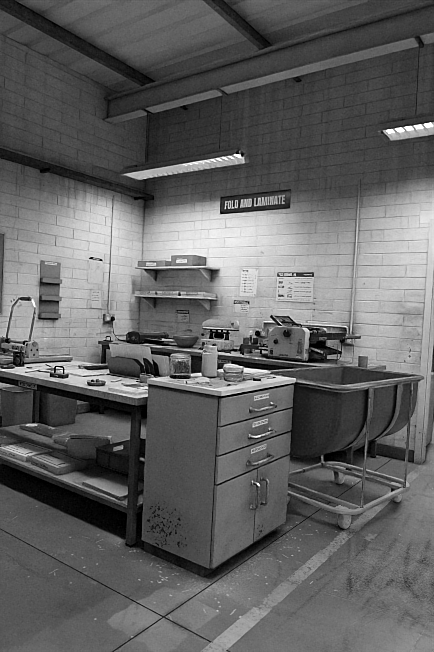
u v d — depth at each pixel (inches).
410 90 175.39
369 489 145.23
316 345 182.46
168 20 171.71
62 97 208.52
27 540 103.14
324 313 194.67
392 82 179.08
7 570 91.04
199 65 205.29
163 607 82.43
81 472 121.57
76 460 124.84
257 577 93.50
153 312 247.63
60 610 79.98
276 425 107.00
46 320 209.28
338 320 191.30
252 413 98.65
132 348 127.23
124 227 241.49
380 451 181.77
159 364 130.45
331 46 164.43
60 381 115.74
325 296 194.44
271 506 107.54
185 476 94.48
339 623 80.35
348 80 188.77
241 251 217.28
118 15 170.03
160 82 206.95
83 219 221.41
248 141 215.14
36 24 168.18
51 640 72.57
